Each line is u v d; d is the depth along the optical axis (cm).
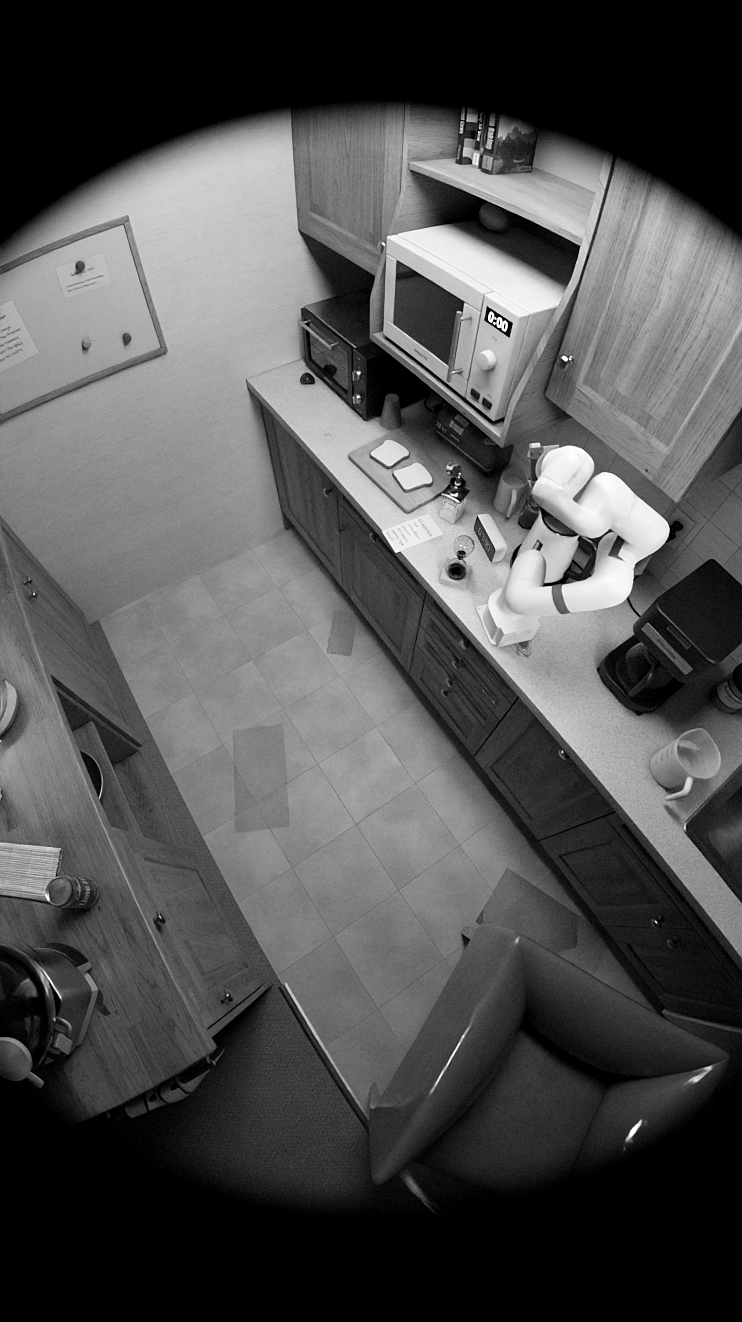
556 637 136.2
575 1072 121.8
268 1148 146.1
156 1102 93.0
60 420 157.2
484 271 101.9
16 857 102.5
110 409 165.3
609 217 72.7
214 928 150.0
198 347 166.6
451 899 187.1
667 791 116.9
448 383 122.6
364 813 201.3
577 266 83.9
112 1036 88.2
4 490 163.1
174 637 236.9
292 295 170.5
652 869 123.3
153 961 95.3
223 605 245.8
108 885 101.7
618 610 140.9
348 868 191.5
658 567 143.6
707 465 86.7
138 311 144.1
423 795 205.2
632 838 125.4
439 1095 101.8
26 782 111.2
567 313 91.5
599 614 140.1
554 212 85.7
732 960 110.4
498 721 160.4
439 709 203.6
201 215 131.7
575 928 182.4
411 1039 164.6
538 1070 121.7
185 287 147.4
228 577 253.7
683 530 129.2
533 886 189.6
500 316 97.0
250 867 190.7
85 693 161.9
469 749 197.2
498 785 189.9
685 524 127.7
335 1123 151.1
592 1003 111.5
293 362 192.8
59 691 143.4
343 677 229.2
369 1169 143.7
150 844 139.9
